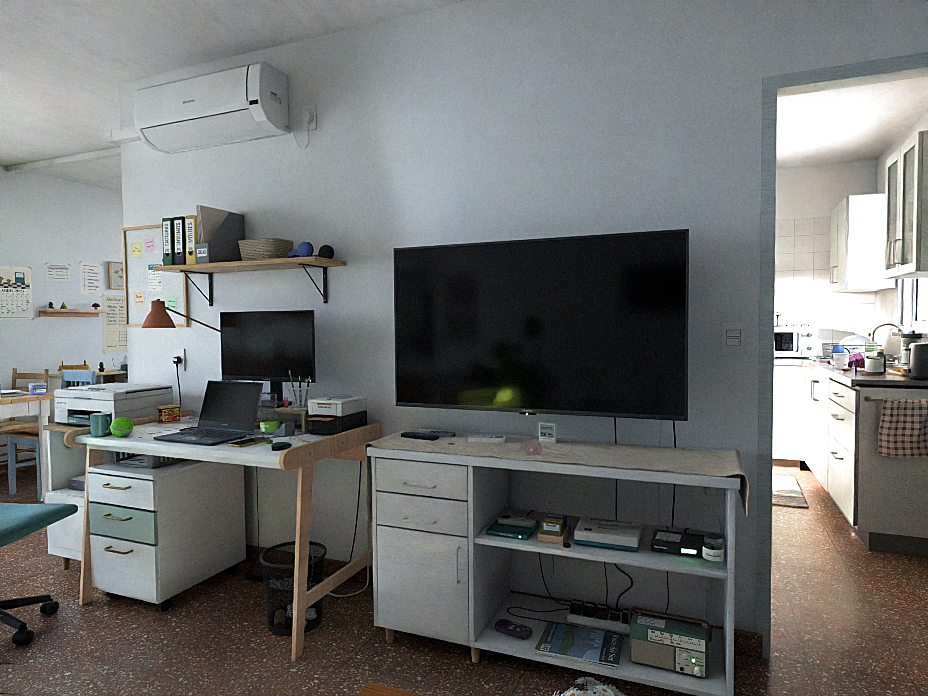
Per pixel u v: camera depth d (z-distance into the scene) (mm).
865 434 3062
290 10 2496
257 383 2546
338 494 2778
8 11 2484
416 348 2359
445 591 2095
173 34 2692
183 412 3035
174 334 3142
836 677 1985
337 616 2431
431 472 2098
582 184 2282
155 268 2846
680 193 2148
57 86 3260
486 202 2436
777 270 5181
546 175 2335
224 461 2260
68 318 5321
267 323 2689
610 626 2127
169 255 2851
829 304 5040
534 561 2418
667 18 2141
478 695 1906
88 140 4206
